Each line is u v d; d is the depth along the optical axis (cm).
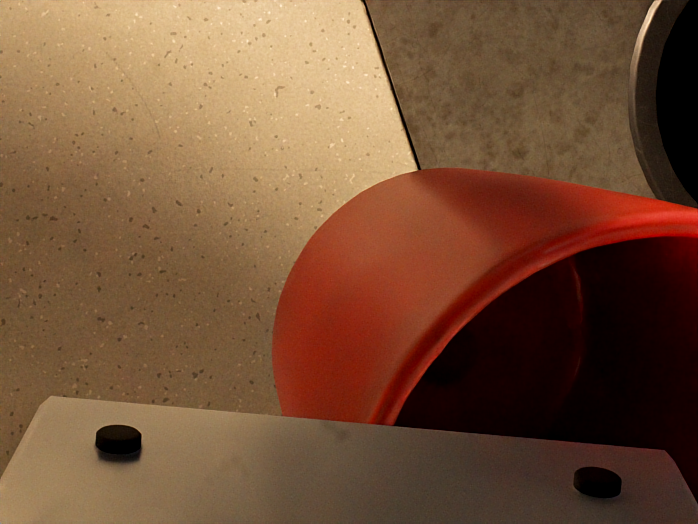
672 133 73.5
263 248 41.9
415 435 21.5
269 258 41.9
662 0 45.1
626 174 44.9
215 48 41.7
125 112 40.9
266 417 21.8
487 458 20.8
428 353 24.8
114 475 19.5
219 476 19.7
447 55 43.5
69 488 19.0
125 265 40.9
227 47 41.7
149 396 41.0
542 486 20.0
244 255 41.7
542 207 27.1
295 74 42.2
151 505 18.7
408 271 27.4
